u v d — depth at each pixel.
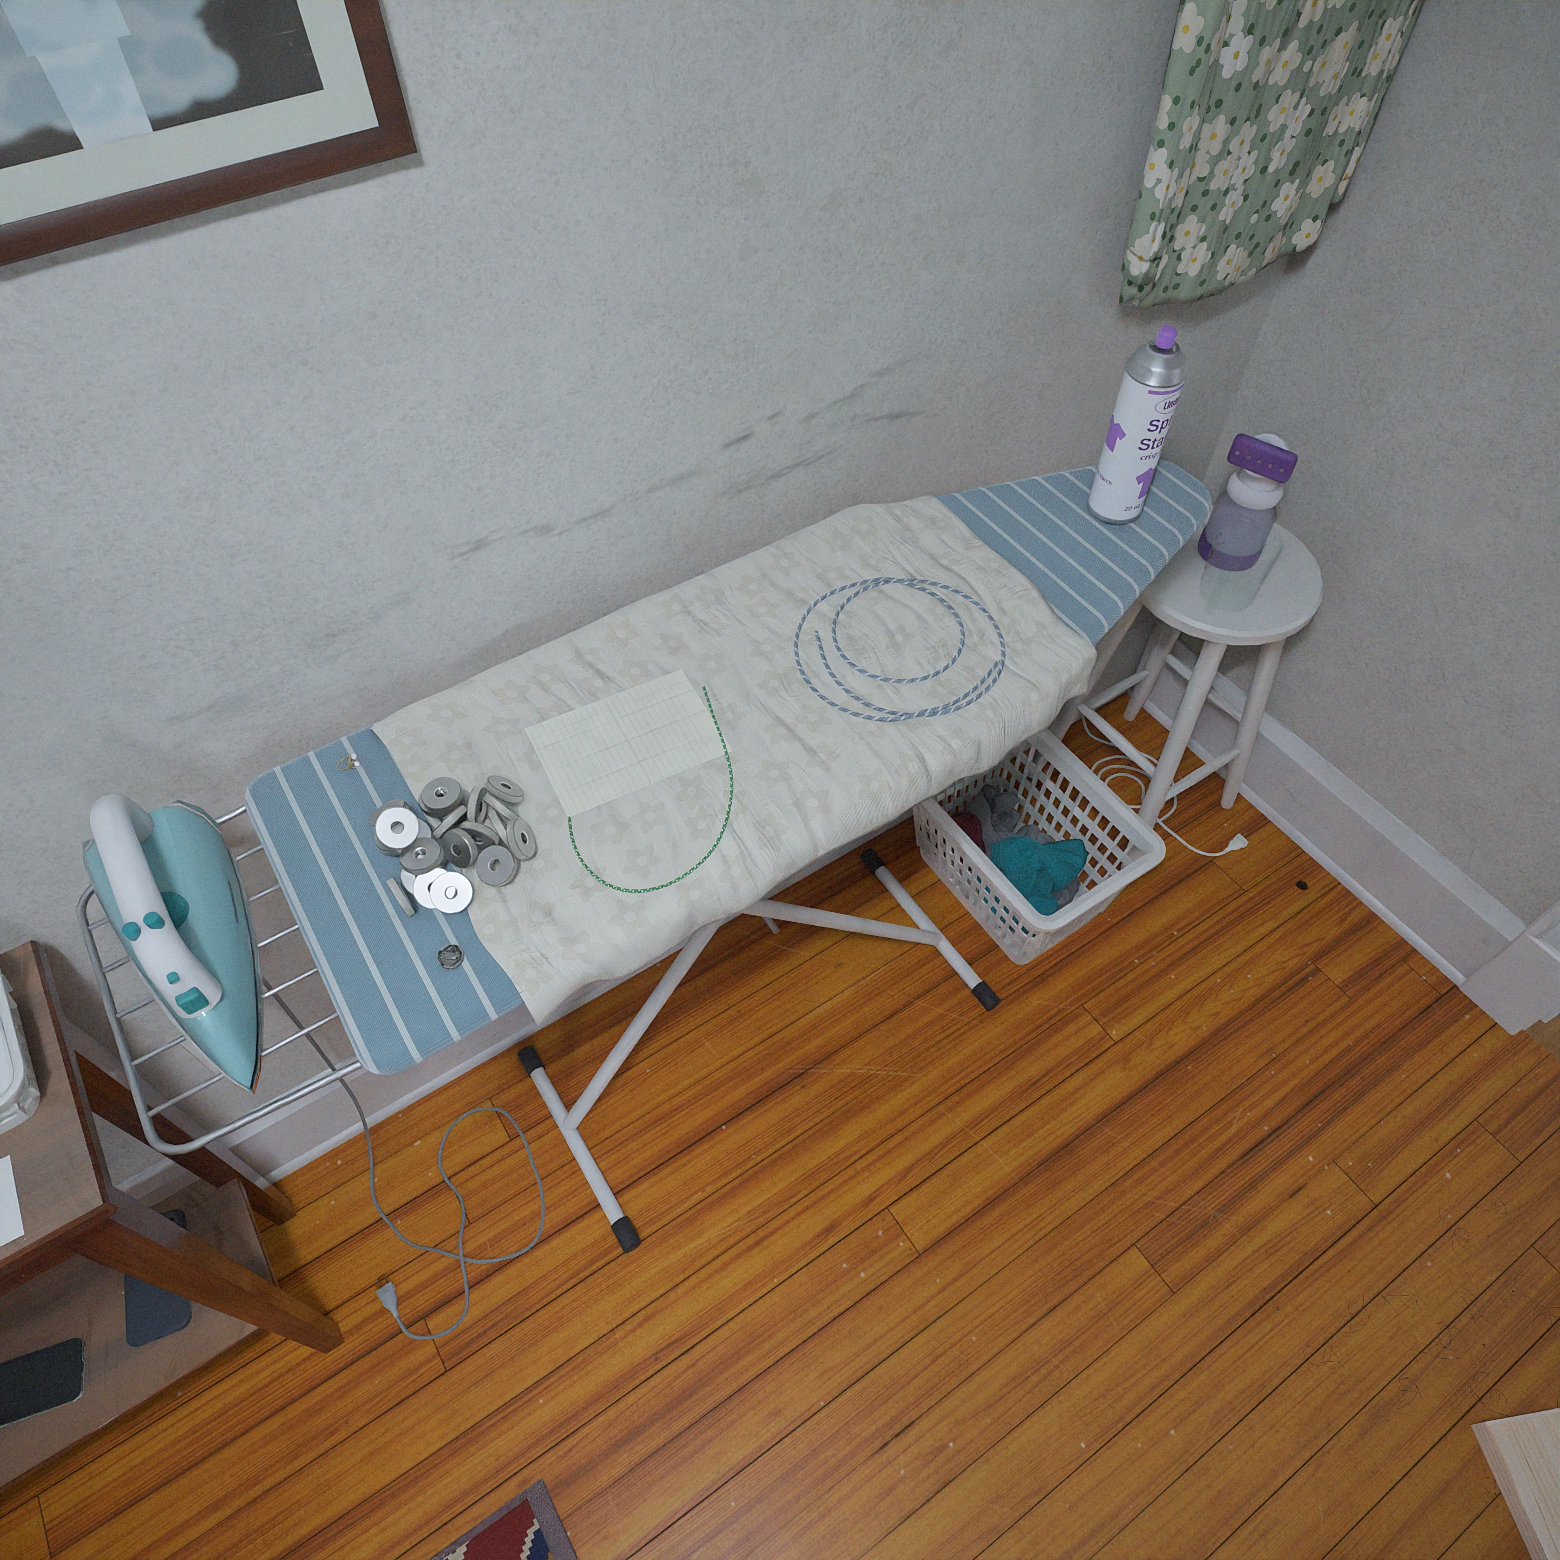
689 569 1.318
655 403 1.117
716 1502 1.465
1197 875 2.049
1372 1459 1.491
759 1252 1.654
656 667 1.159
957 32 1.019
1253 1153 1.739
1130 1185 1.711
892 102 1.031
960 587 1.229
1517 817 1.683
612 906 0.982
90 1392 1.353
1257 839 2.097
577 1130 1.748
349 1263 1.647
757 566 1.248
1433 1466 1.486
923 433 1.390
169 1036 1.369
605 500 1.168
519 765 1.081
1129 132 1.231
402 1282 1.631
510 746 1.095
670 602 1.213
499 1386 1.548
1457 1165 1.727
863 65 0.987
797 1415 1.525
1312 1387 1.543
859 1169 1.727
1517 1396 1.535
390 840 0.974
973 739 1.100
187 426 0.870
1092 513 1.300
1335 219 1.499
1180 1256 1.648
